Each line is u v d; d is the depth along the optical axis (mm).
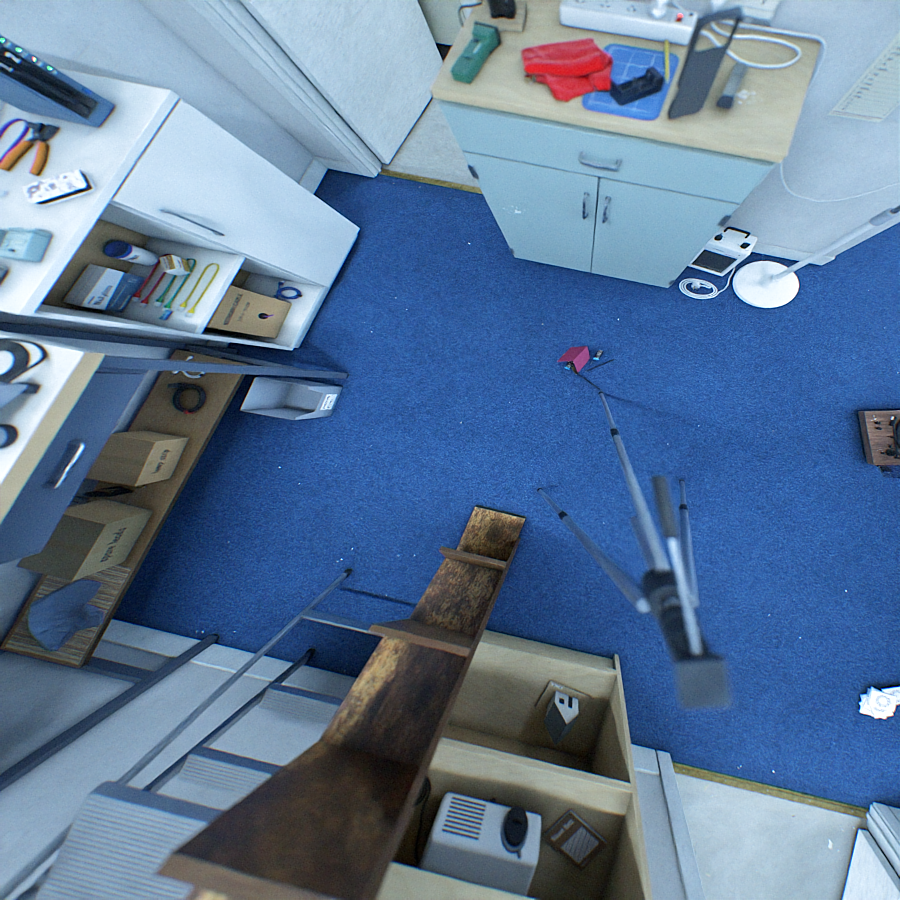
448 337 1400
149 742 907
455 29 1445
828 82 718
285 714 1040
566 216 952
